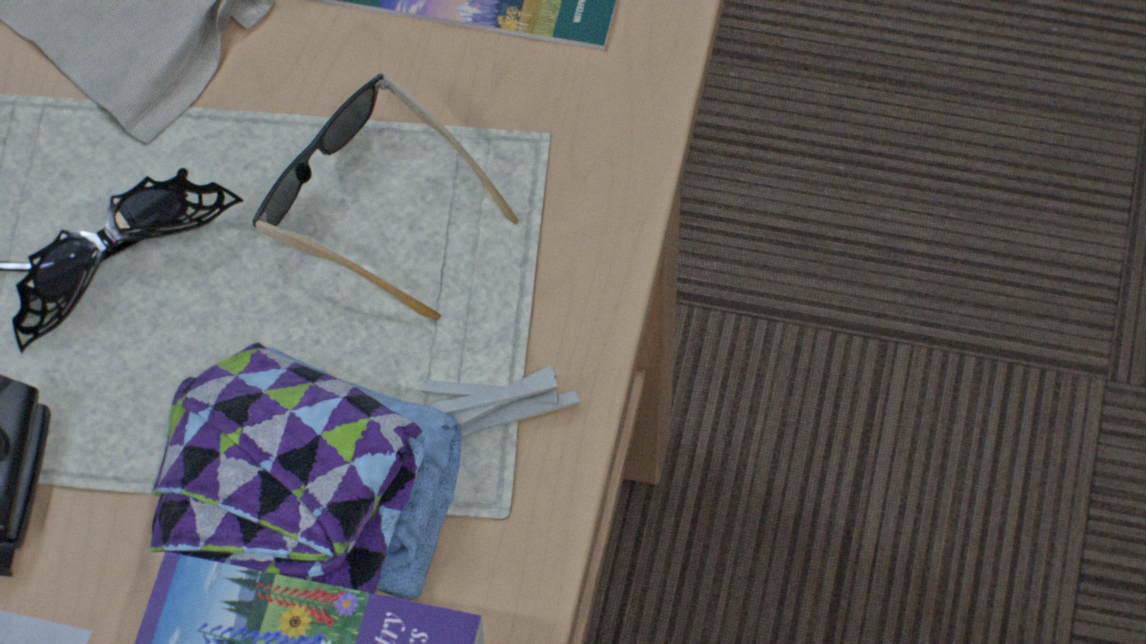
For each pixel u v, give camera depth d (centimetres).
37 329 188.4
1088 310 283.6
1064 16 302.6
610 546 270.3
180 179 192.6
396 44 202.1
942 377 279.7
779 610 266.7
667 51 201.6
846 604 267.0
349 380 187.5
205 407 180.2
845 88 297.9
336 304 190.6
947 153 293.5
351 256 192.6
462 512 182.3
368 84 194.2
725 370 280.3
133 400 186.8
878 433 276.5
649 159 196.8
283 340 189.2
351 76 200.7
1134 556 269.4
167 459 181.5
